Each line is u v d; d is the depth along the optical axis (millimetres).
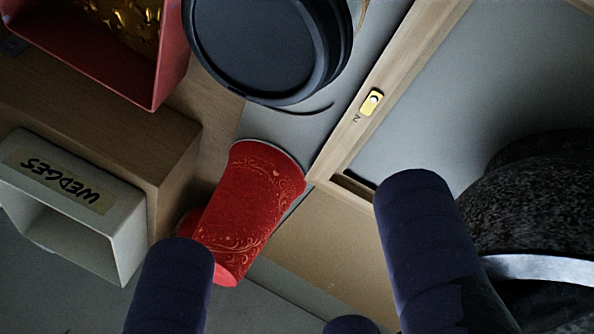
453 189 337
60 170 367
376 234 424
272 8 145
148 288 79
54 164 368
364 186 370
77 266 613
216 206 360
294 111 342
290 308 675
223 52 168
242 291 665
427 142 311
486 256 210
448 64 257
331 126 338
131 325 74
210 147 430
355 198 374
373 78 270
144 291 78
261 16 149
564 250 189
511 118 268
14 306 569
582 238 190
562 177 215
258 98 175
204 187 499
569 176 214
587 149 243
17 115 365
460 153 306
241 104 361
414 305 59
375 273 485
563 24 216
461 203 253
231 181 372
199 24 162
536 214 207
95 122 375
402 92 280
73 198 358
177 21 273
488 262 213
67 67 391
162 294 77
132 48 350
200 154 448
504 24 227
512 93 255
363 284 518
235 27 157
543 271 201
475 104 271
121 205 366
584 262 186
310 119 341
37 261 601
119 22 333
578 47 221
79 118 372
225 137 407
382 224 73
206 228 350
